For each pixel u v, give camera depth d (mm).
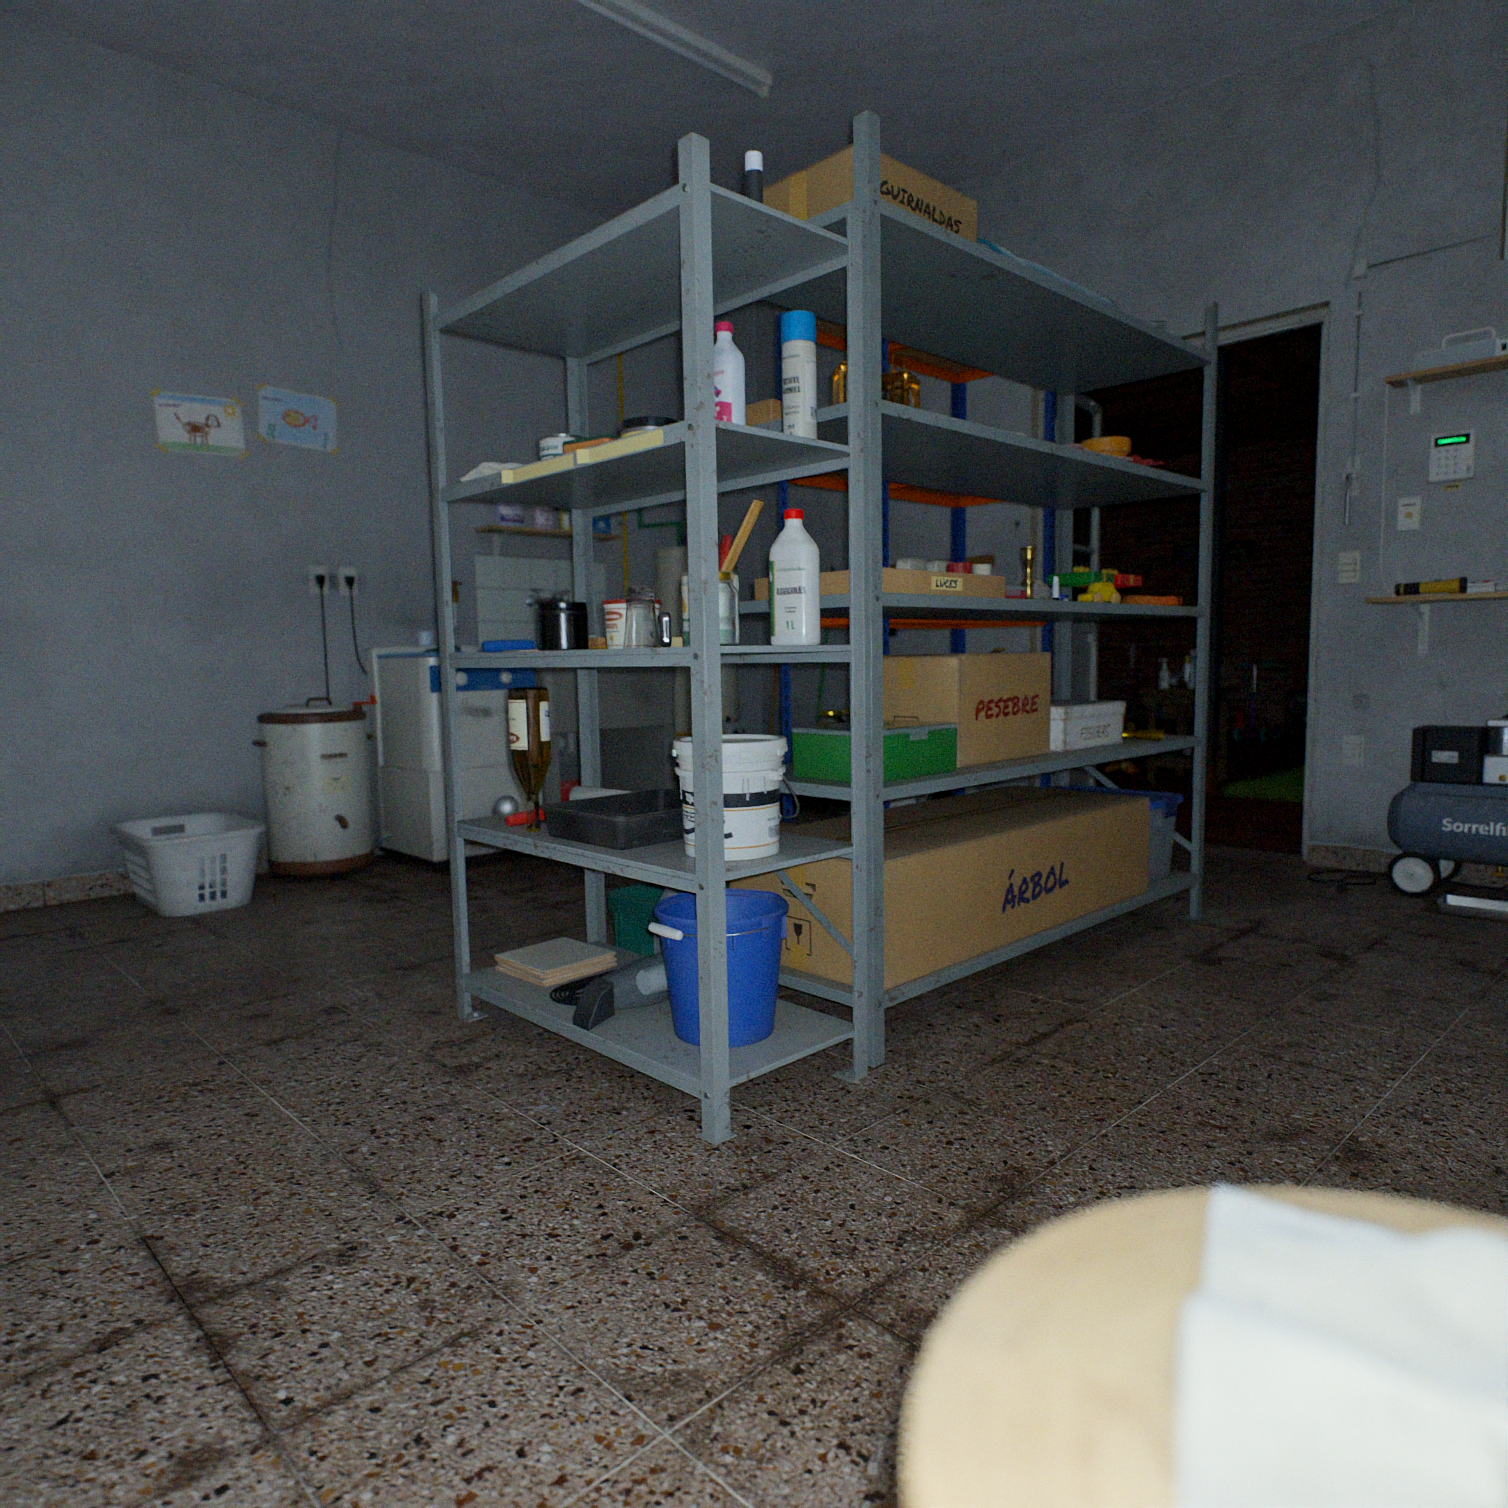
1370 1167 1609
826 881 2125
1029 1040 2159
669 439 1657
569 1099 1911
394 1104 1903
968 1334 334
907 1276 1350
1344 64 3547
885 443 2198
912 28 3500
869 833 1978
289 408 4015
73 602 3560
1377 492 3584
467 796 4012
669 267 1902
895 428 2053
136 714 3715
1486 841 3181
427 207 4353
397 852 4185
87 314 3536
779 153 4355
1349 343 3607
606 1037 1950
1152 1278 362
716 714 1660
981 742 2372
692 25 3461
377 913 3355
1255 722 9293
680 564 4978
